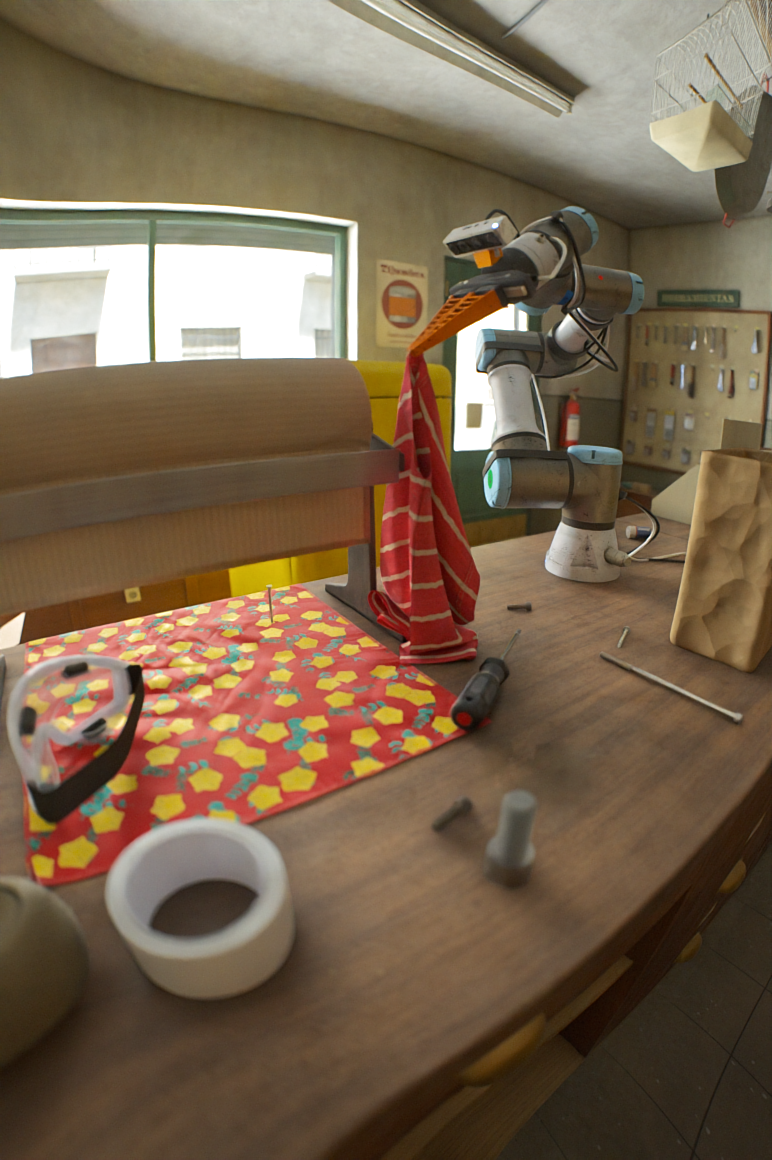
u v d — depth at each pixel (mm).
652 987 825
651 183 3009
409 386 524
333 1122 168
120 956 236
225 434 461
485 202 3254
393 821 360
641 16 1556
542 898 293
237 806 366
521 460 775
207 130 2153
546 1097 671
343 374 532
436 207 3067
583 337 765
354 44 1745
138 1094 172
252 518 505
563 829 348
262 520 512
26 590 398
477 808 372
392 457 550
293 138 2415
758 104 1271
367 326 3091
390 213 2912
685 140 1181
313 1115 170
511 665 575
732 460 510
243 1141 161
